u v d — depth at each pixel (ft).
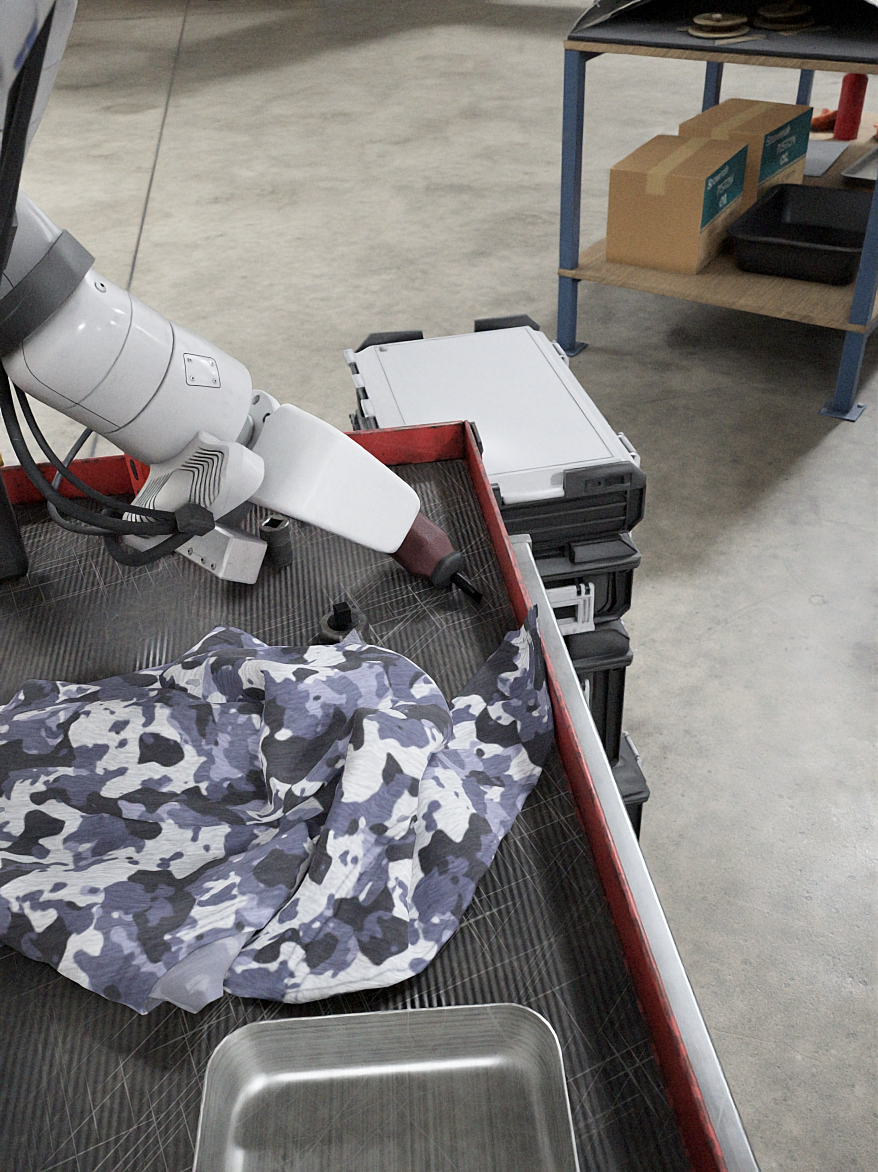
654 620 6.923
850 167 11.239
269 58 20.505
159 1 25.707
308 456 1.892
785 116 10.297
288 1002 1.678
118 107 17.965
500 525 2.520
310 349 10.350
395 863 1.808
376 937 1.721
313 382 9.795
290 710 2.008
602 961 1.725
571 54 8.672
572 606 3.949
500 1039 1.537
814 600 7.021
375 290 11.442
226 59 20.563
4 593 2.569
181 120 17.190
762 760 5.935
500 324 4.644
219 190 14.324
